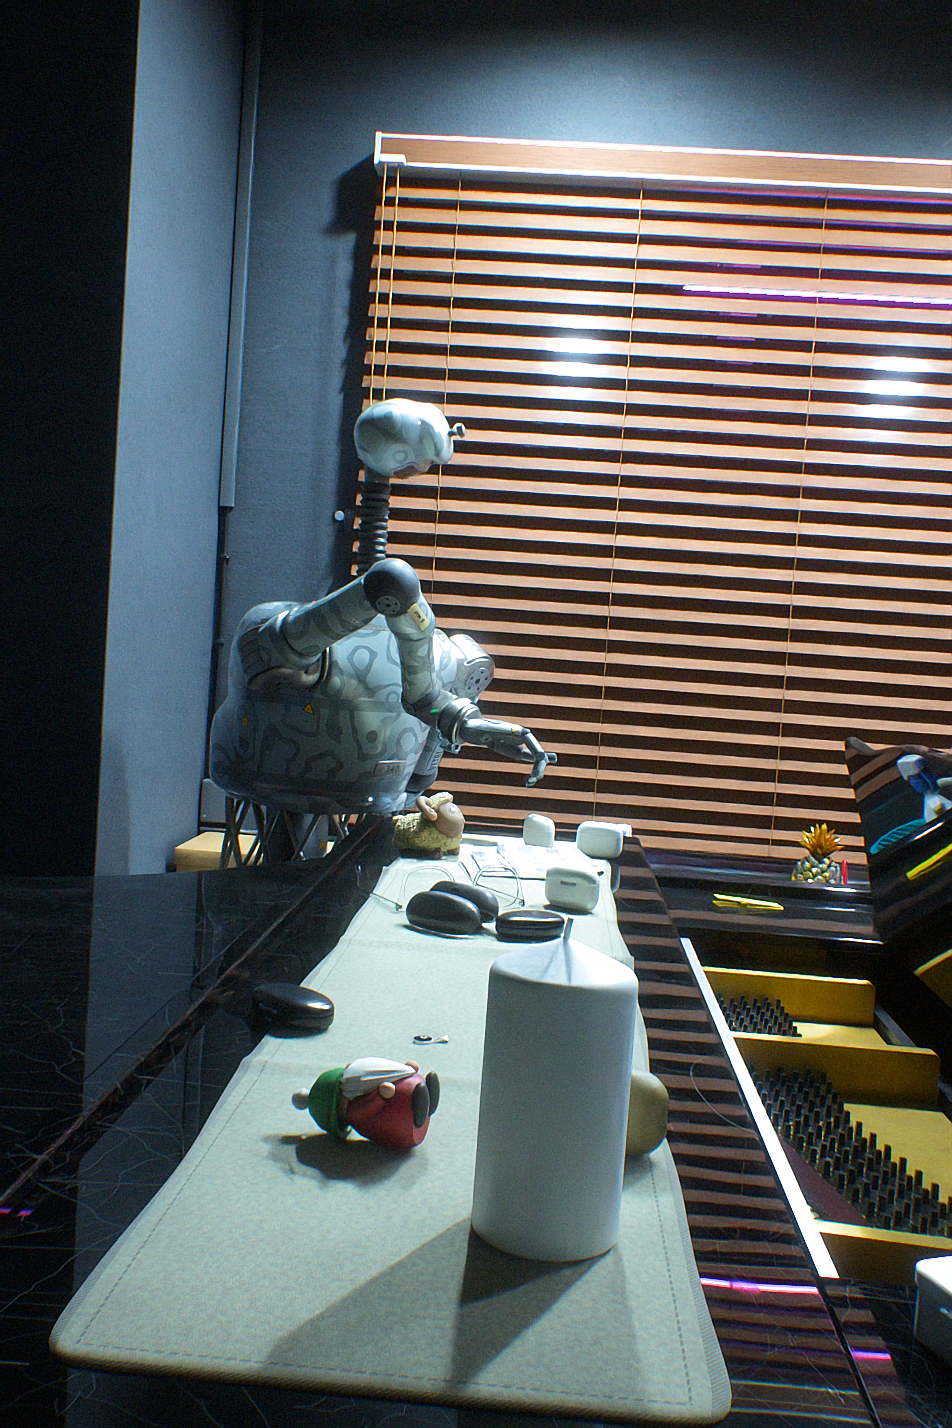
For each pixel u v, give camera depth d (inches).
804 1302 22.09
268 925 44.61
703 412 97.79
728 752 98.90
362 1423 17.87
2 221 77.60
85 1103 27.45
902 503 97.04
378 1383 18.74
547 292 97.66
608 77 98.18
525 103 98.68
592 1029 22.54
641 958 45.62
